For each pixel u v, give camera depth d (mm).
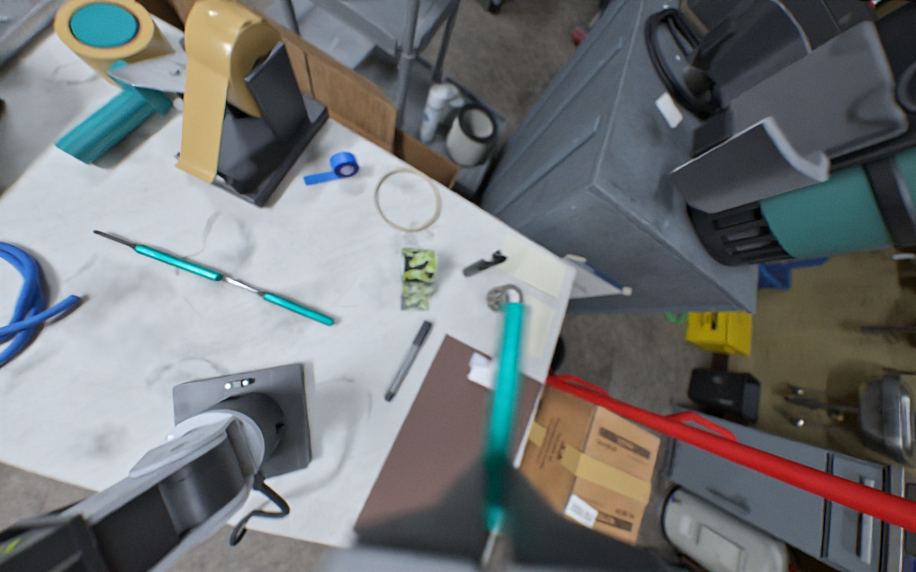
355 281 367
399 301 385
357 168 368
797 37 313
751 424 1518
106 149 275
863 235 292
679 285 509
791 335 1528
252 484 213
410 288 369
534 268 477
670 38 520
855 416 1173
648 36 472
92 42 252
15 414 230
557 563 53
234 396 287
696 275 457
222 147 310
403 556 54
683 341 1760
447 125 1089
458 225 437
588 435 520
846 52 263
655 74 472
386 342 371
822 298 1466
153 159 300
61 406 244
